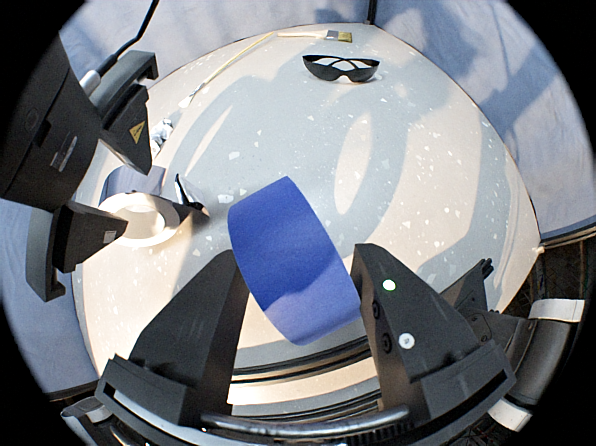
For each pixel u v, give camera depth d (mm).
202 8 194
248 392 154
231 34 327
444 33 161
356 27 333
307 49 293
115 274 210
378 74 252
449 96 231
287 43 311
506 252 153
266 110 245
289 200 86
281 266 74
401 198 193
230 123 247
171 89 318
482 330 76
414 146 208
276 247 77
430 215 184
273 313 73
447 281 163
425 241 178
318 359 146
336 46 291
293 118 235
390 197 195
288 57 287
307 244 75
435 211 185
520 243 148
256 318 179
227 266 80
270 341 171
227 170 225
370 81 247
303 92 249
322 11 300
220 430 624
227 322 61
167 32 216
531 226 146
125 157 84
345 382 149
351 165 209
